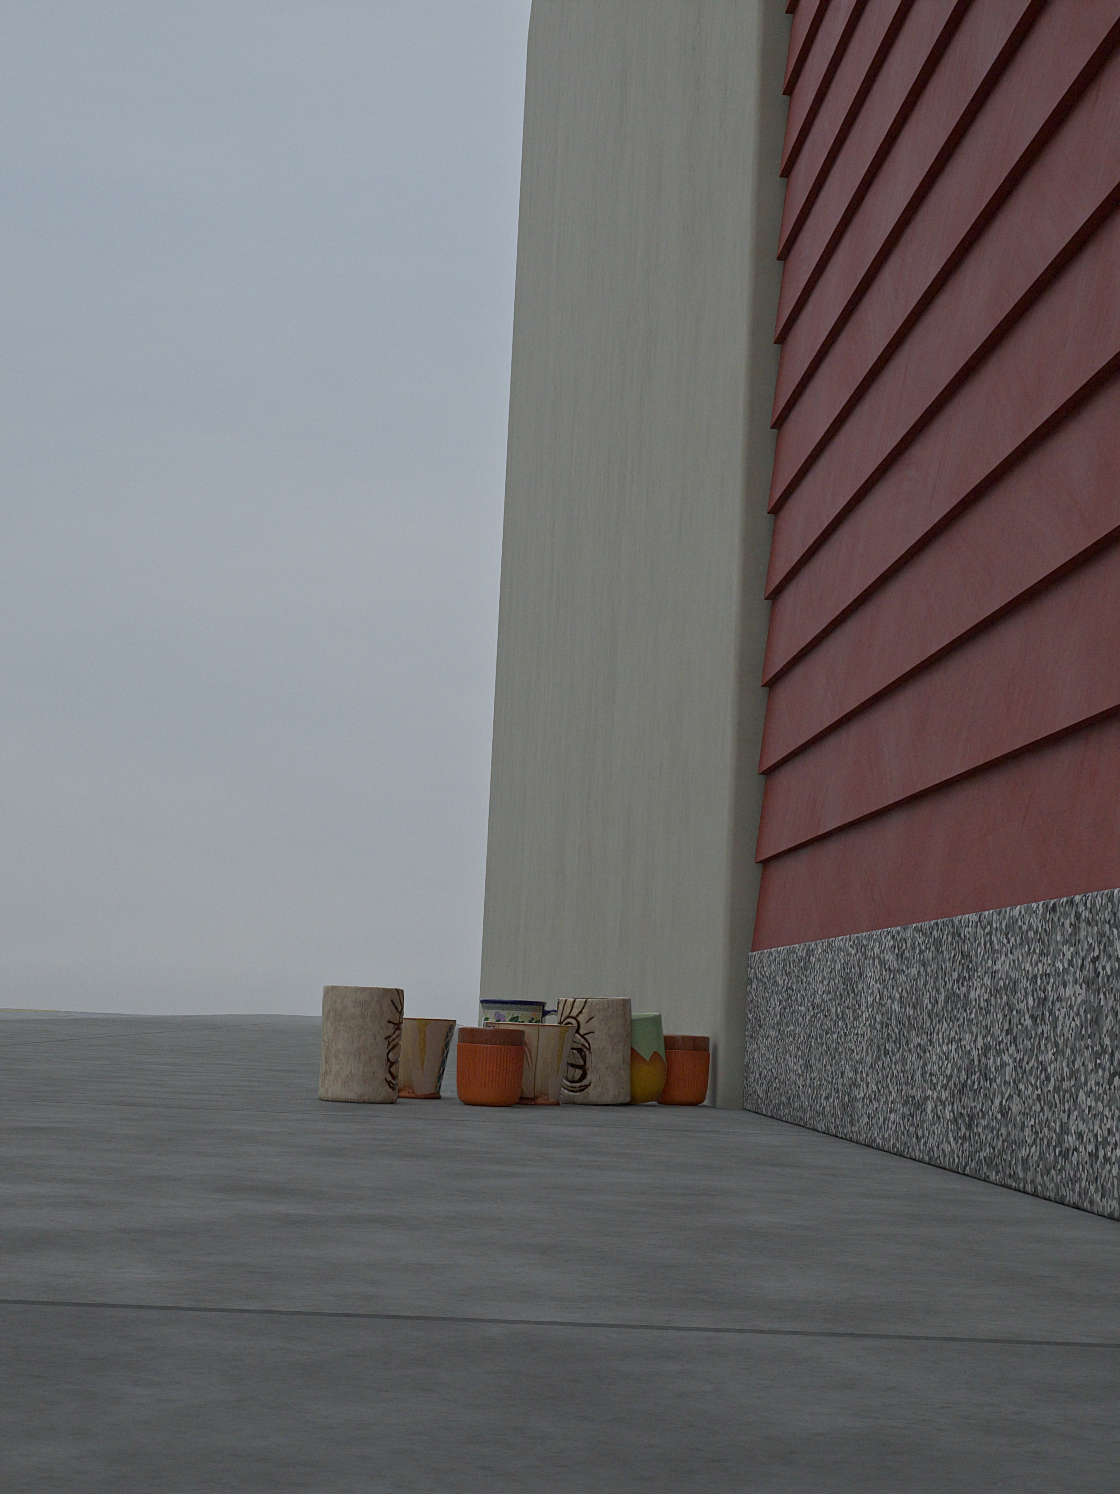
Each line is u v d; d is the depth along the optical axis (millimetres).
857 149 2533
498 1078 2658
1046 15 1755
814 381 2771
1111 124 1547
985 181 1895
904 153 2271
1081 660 1546
